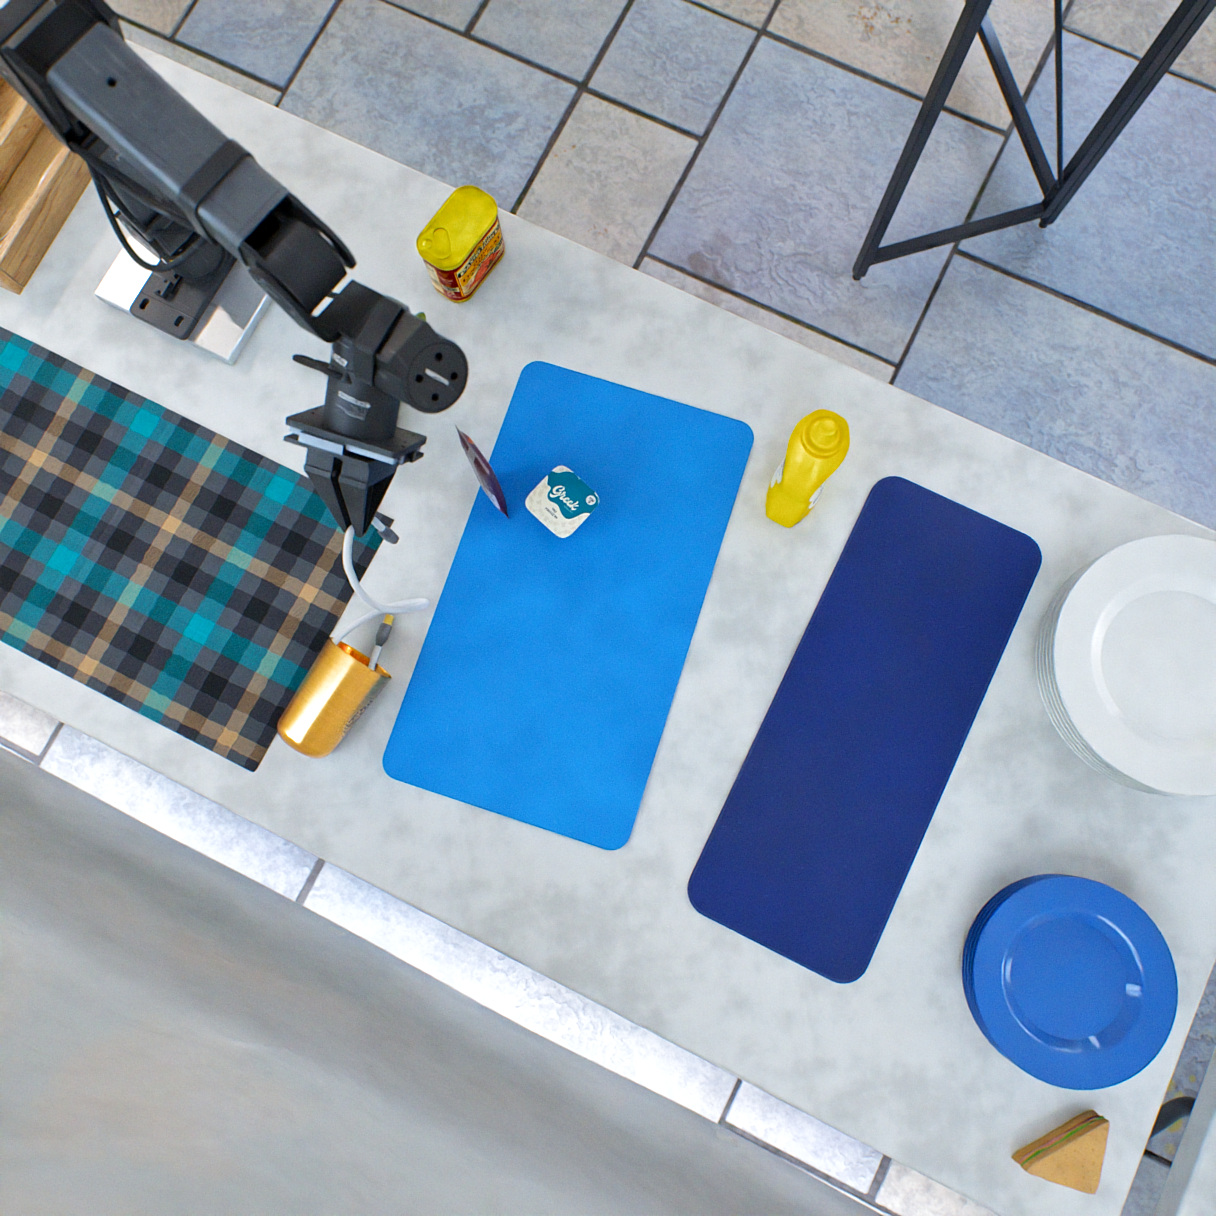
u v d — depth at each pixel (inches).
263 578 42.47
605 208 77.86
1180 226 77.12
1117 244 76.90
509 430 43.46
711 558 42.37
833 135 78.77
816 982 39.44
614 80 79.82
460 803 40.79
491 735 41.14
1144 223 77.19
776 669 41.64
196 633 42.05
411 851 40.47
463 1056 51.68
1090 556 42.36
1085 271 76.53
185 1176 28.98
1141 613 39.96
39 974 39.18
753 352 44.13
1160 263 76.60
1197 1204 37.90
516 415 43.58
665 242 77.30
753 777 40.76
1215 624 39.85
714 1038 39.10
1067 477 42.98
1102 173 77.96
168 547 42.74
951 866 40.17
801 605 42.10
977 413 74.60
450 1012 57.71
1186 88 79.20
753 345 44.18
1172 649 39.69
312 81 80.04
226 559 42.62
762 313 76.19
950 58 53.08
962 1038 39.02
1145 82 60.76
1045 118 78.87
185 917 52.88
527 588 42.22
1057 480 42.97
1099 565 39.66
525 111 79.40
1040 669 40.28
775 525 42.73
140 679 41.74
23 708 71.35
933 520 42.59
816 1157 65.65
